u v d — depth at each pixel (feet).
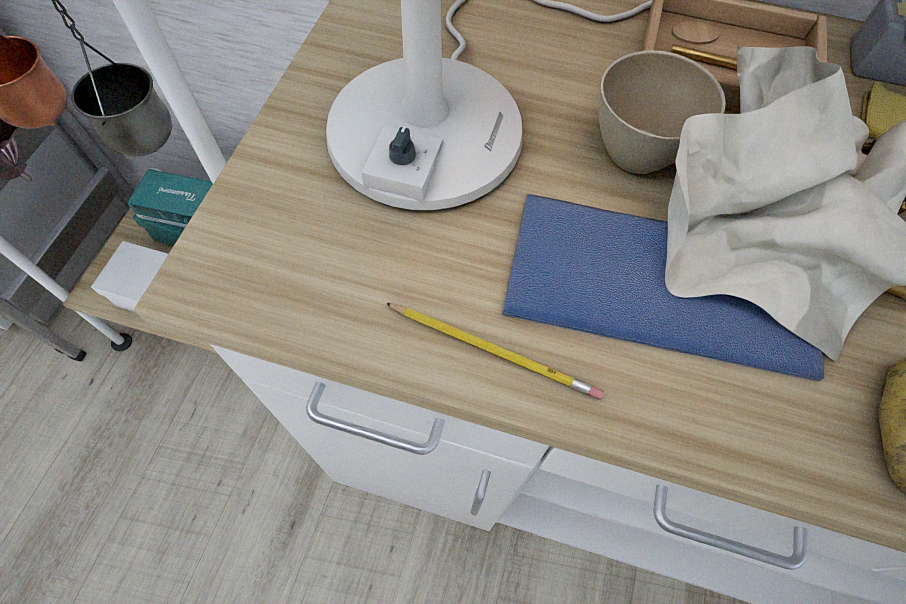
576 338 1.421
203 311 1.434
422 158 1.536
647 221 1.581
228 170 1.645
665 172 1.676
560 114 1.776
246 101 3.402
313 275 1.489
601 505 2.752
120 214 5.111
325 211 1.585
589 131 1.746
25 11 3.288
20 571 3.791
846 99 1.259
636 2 2.040
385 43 1.911
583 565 3.881
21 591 3.737
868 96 1.813
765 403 1.353
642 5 2.000
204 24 2.971
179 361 4.502
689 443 1.305
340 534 3.939
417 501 3.451
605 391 1.358
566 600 3.780
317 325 1.423
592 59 1.896
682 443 1.304
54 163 4.303
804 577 2.623
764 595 3.500
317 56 1.874
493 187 1.606
